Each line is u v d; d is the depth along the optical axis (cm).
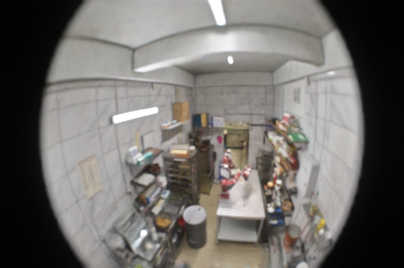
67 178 80.1
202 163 399.9
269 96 389.6
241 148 786.2
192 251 228.3
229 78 417.7
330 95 99.0
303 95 188.5
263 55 136.2
